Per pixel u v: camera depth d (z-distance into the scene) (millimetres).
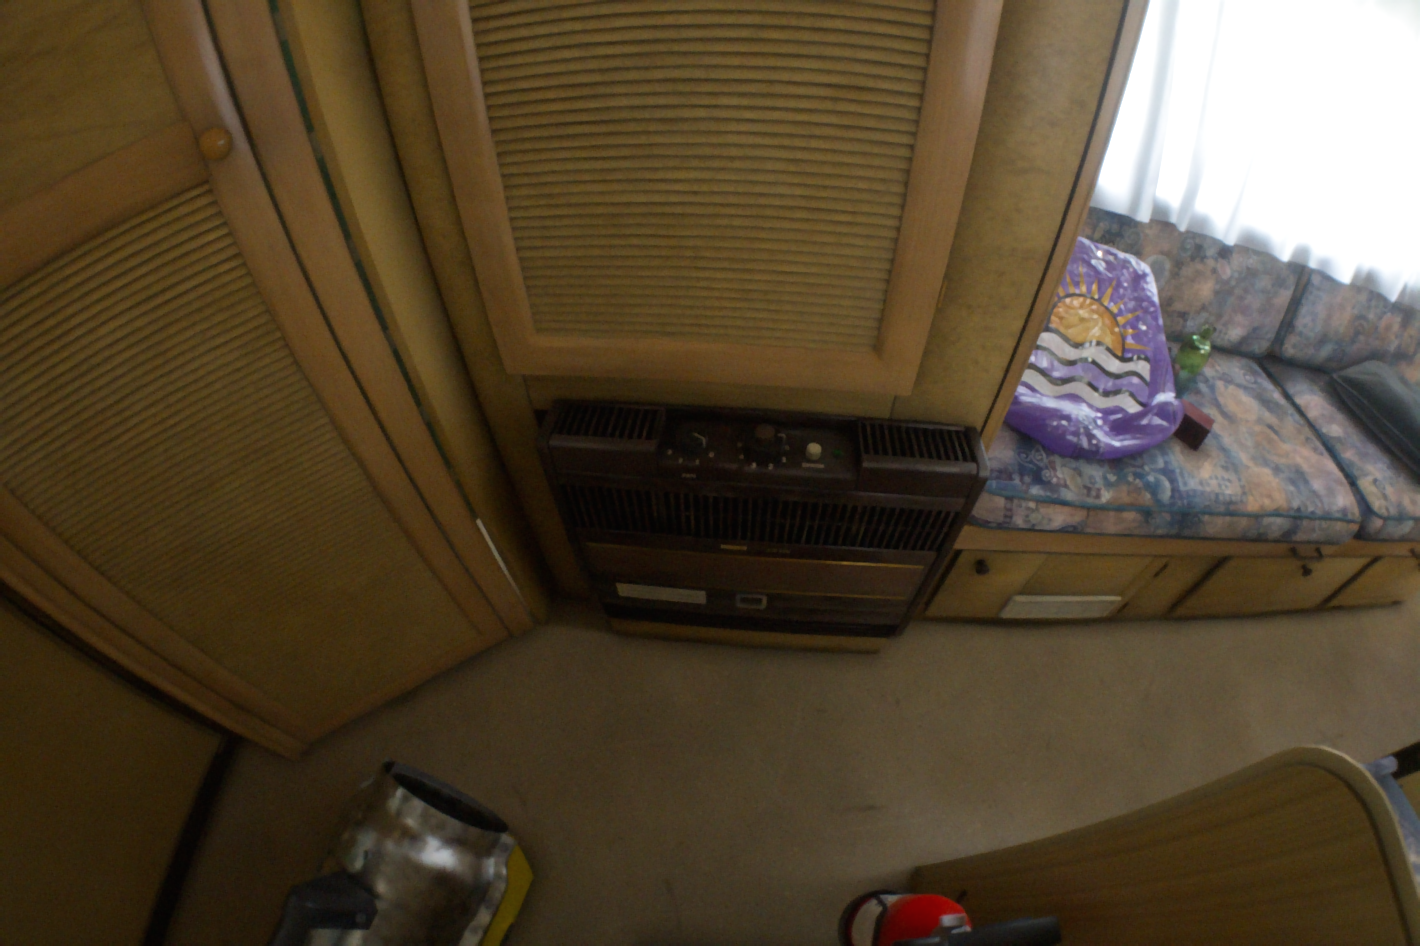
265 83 327
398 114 436
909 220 472
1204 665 956
